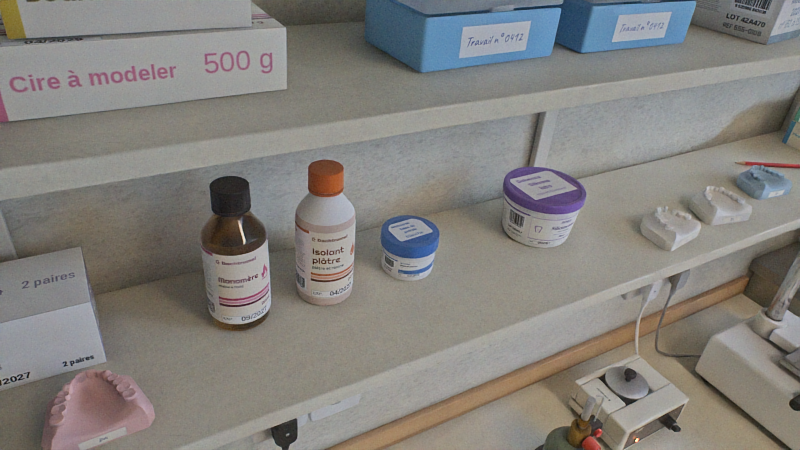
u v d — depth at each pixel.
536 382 1.202
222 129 0.365
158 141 0.344
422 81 0.467
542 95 0.472
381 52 0.521
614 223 0.818
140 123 0.362
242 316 0.572
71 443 0.450
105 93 0.366
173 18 0.368
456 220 0.790
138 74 0.370
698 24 0.709
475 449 1.059
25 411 0.487
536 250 0.747
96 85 0.361
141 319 0.587
